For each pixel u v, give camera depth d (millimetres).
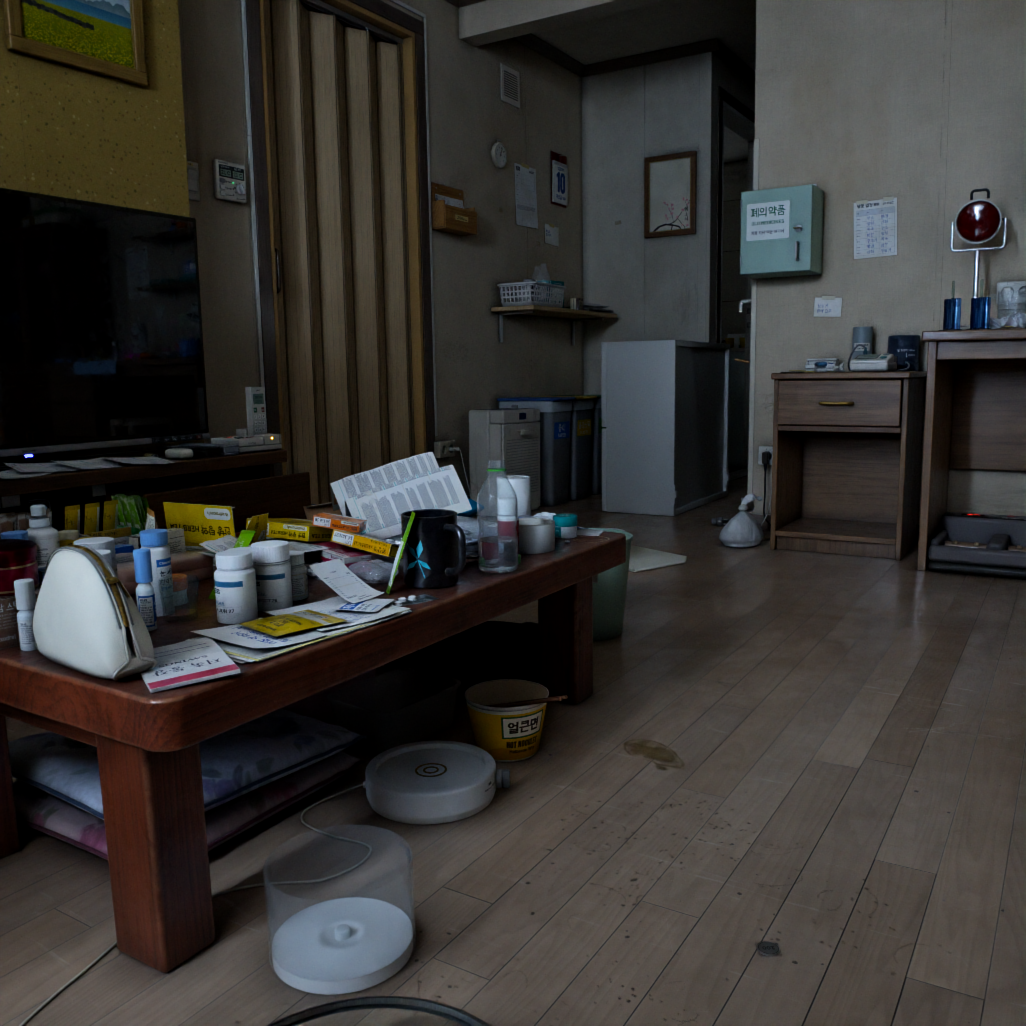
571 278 5081
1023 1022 869
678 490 4108
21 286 2054
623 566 2162
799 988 929
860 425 3008
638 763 1483
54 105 2350
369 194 3724
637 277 5022
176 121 2670
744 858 1185
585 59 4875
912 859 1172
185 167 2709
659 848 1215
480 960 986
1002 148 3028
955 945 992
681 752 1523
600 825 1281
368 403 3832
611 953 994
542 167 4739
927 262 3199
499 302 4480
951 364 3083
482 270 4337
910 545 3187
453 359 4187
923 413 3275
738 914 1061
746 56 4852
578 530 1778
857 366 3041
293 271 3425
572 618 1724
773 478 3203
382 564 1488
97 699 914
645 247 4974
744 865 1168
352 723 1675
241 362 3136
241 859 1202
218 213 3008
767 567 2951
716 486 4562
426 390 4019
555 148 4838
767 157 3434
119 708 896
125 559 1360
